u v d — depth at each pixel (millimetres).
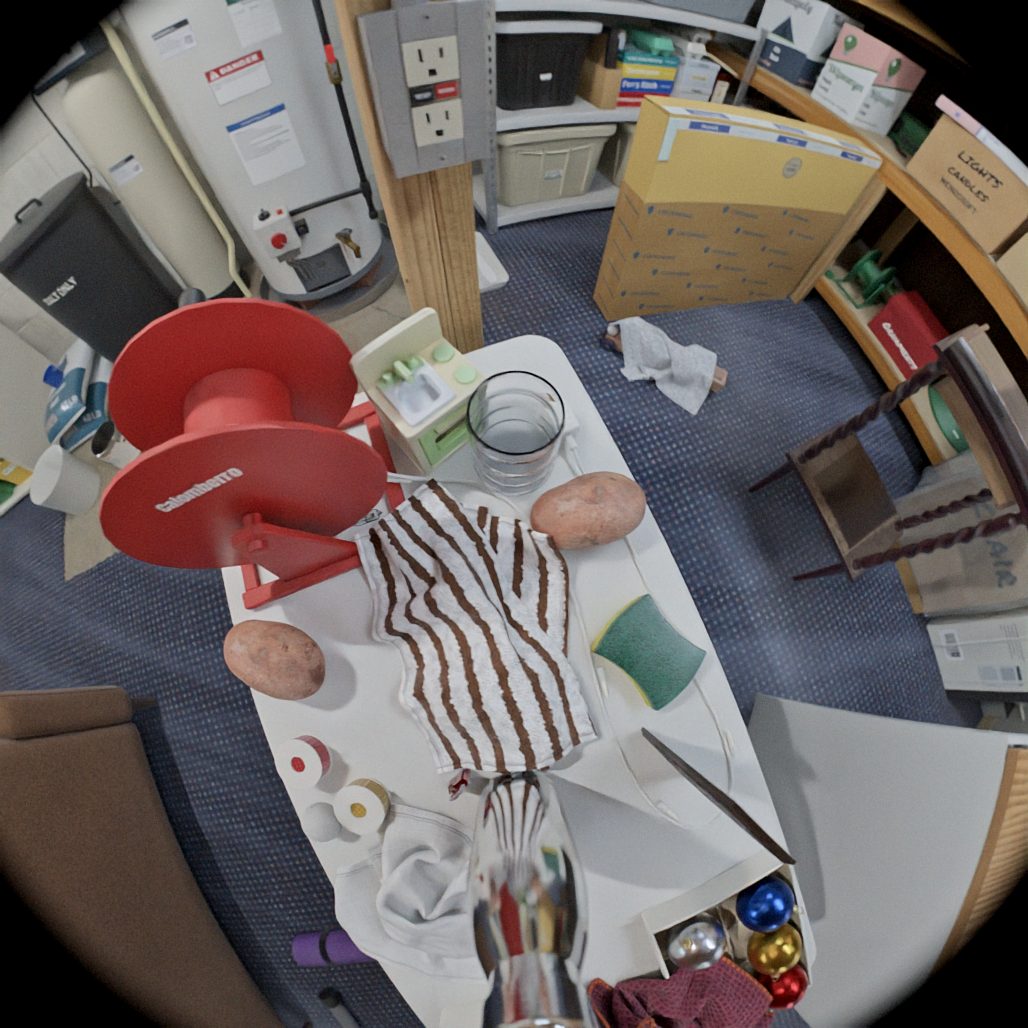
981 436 431
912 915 245
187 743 903
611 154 1423
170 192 859
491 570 344
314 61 599
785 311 1436
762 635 1041
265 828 842
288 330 237
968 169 493
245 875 781
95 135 523
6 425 899
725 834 286
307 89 646
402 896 244
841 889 400
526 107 1048
